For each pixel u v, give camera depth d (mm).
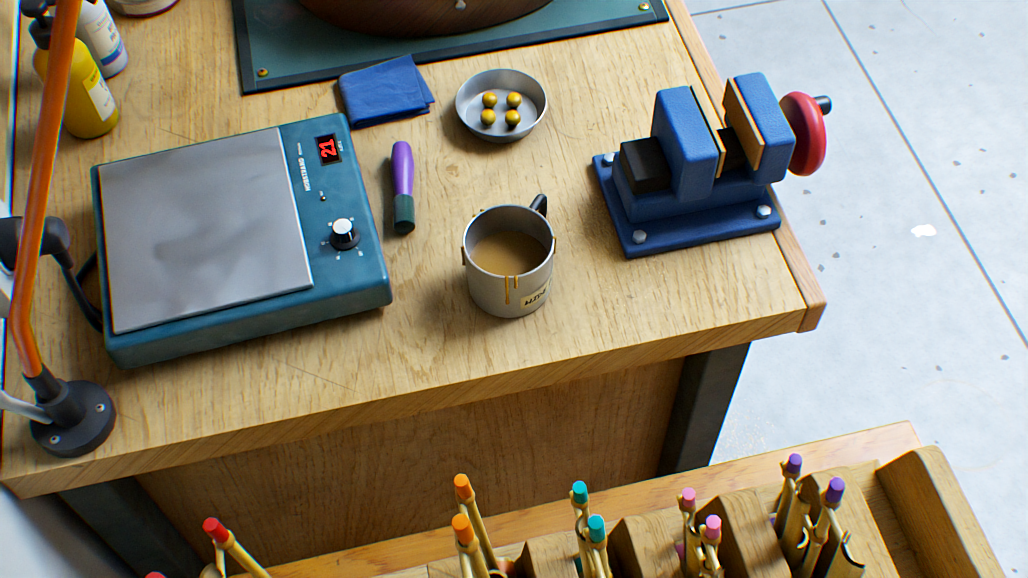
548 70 986
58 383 737
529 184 909
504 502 1169
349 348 818
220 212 829
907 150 2054
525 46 1005
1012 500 1646
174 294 786
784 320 844
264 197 837
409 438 981
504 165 921
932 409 1737
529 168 919
